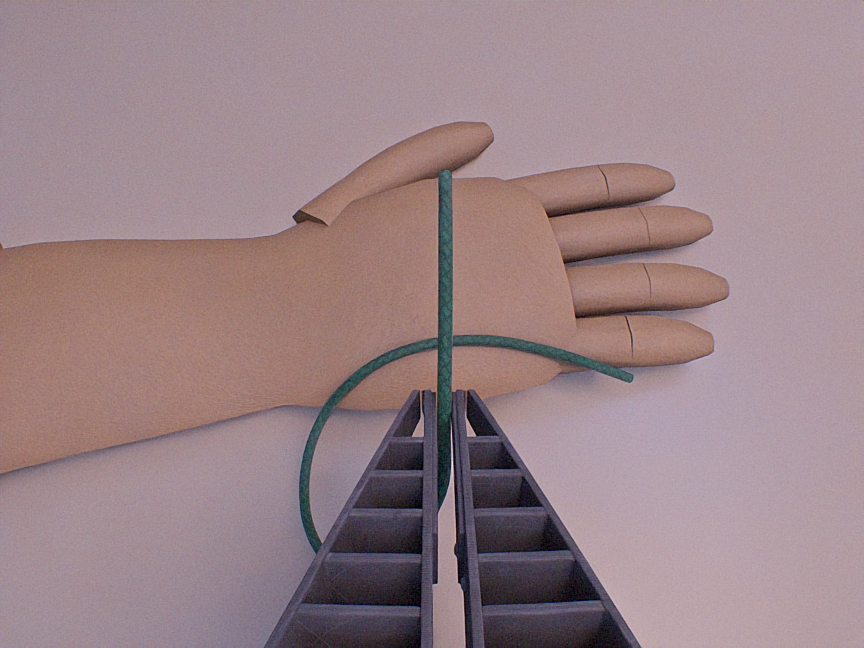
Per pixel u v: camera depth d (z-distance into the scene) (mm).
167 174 269
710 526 209
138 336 210
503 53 297
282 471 218
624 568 204
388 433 137
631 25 307
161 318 214
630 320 213
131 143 277
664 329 212
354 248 222
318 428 203
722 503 212
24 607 196
